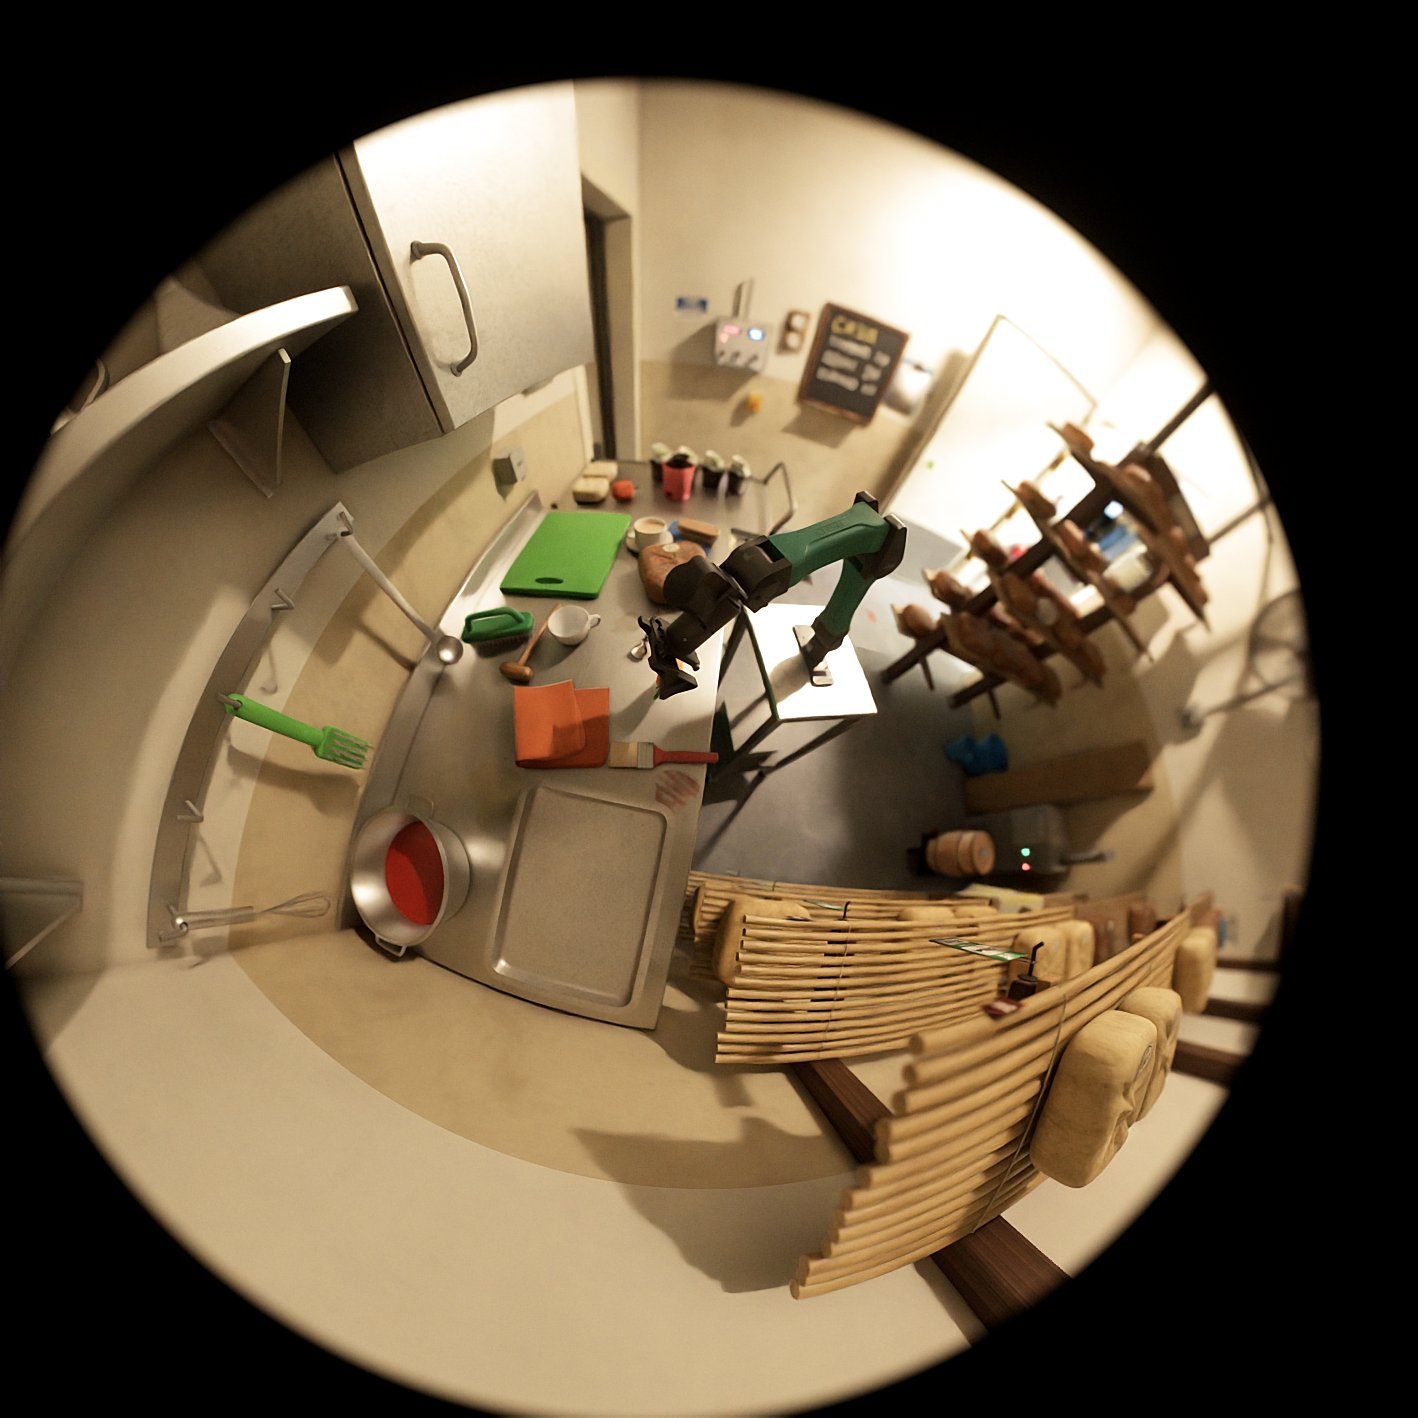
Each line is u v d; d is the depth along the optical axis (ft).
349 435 0.588
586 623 2.069
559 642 2.143
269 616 0.699
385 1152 0.287
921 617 4.145
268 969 0.643
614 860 1.692
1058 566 4.271
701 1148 0.595
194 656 0.439
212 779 0.580
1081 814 2.305
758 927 1.842
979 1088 0.204
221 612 0.508
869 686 5.452
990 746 4.541
